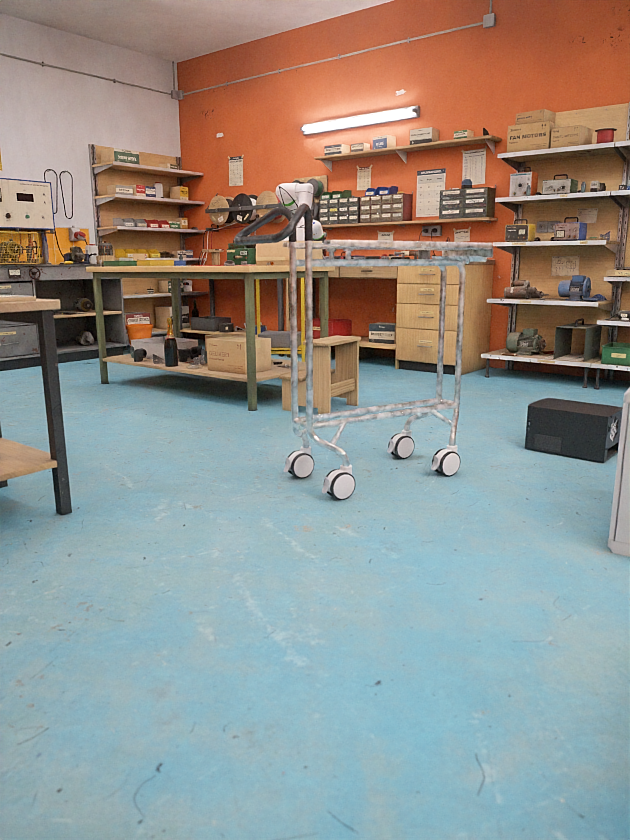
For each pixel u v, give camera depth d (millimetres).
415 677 1383
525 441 3069
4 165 5833
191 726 1238
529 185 4684
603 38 4530
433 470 2772
